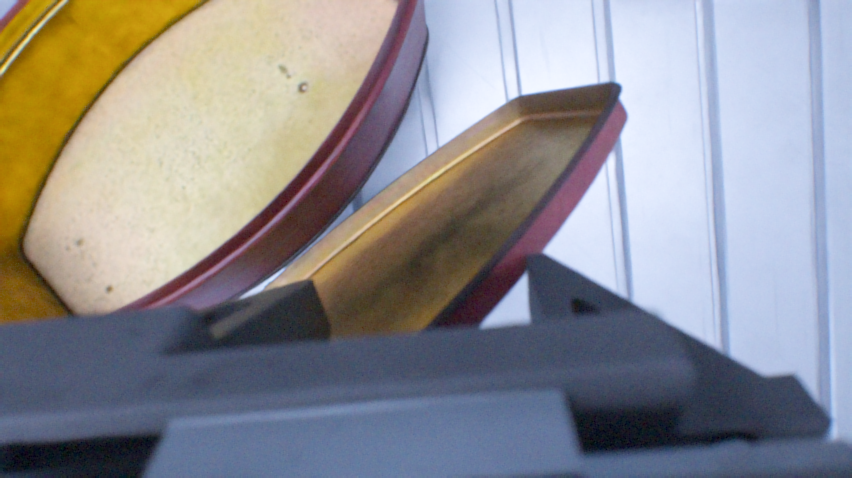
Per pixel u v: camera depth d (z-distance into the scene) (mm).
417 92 308
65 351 56
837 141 272
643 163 291
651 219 295
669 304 301
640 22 279
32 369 54
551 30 288
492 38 294
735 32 272
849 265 281
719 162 285
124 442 56
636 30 280
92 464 54
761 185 282
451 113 305
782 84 272
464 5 294
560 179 104
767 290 291
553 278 92
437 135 309
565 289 88
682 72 280
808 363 293
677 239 295
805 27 277
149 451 54
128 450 55
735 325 297
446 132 307
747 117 278
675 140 286
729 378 66
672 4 275
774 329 293
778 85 273
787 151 277
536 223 102
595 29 295
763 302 292
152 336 55
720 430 60
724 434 61
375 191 321
